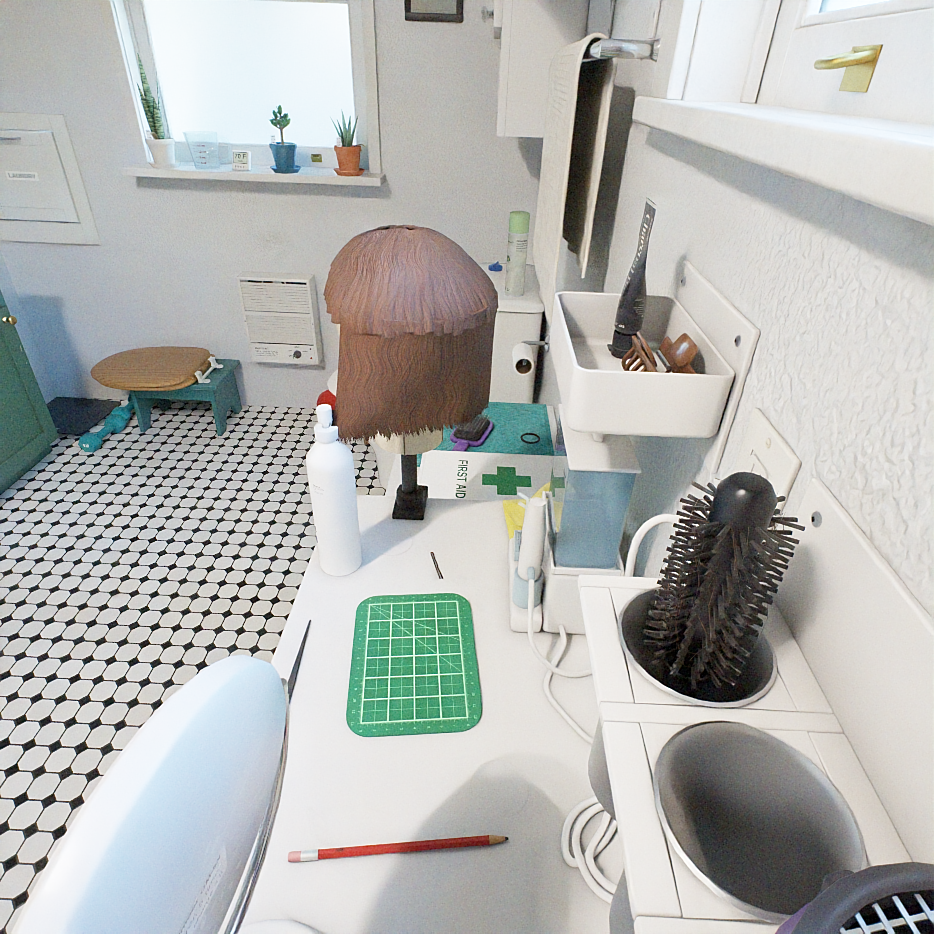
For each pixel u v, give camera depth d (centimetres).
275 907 44.6
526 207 226.7
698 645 32.2
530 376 183.6
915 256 27.1
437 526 82.5
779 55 55.7
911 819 24.9
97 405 268.4
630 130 83.8
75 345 264.7
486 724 57.7
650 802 26.3
